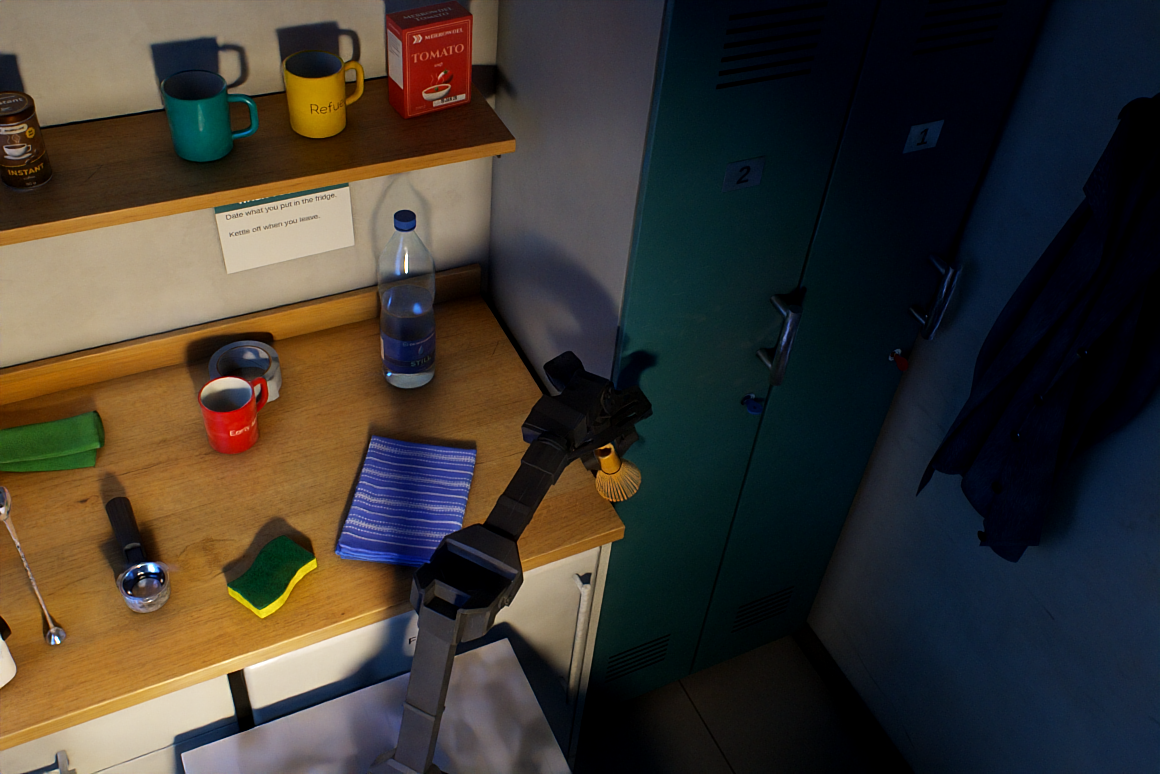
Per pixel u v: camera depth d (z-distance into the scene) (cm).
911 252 177.7
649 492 188.9
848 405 200.0
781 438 196.9
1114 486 166.3
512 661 164.5
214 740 160.7
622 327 158.4
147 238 169.7
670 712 247.2
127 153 148.7
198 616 151.1
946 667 214.6
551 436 135.6
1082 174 157.8
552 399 139.3
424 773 131.0
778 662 259.2
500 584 124.5
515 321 198.6
